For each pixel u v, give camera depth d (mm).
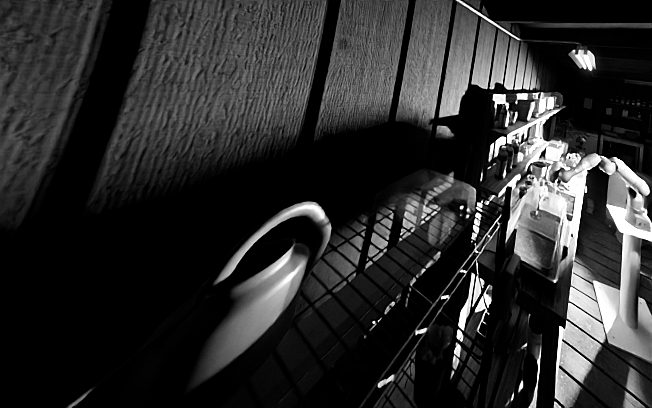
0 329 329
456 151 1110
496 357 1264
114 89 351
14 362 335
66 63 322
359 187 670
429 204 969
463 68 1084
